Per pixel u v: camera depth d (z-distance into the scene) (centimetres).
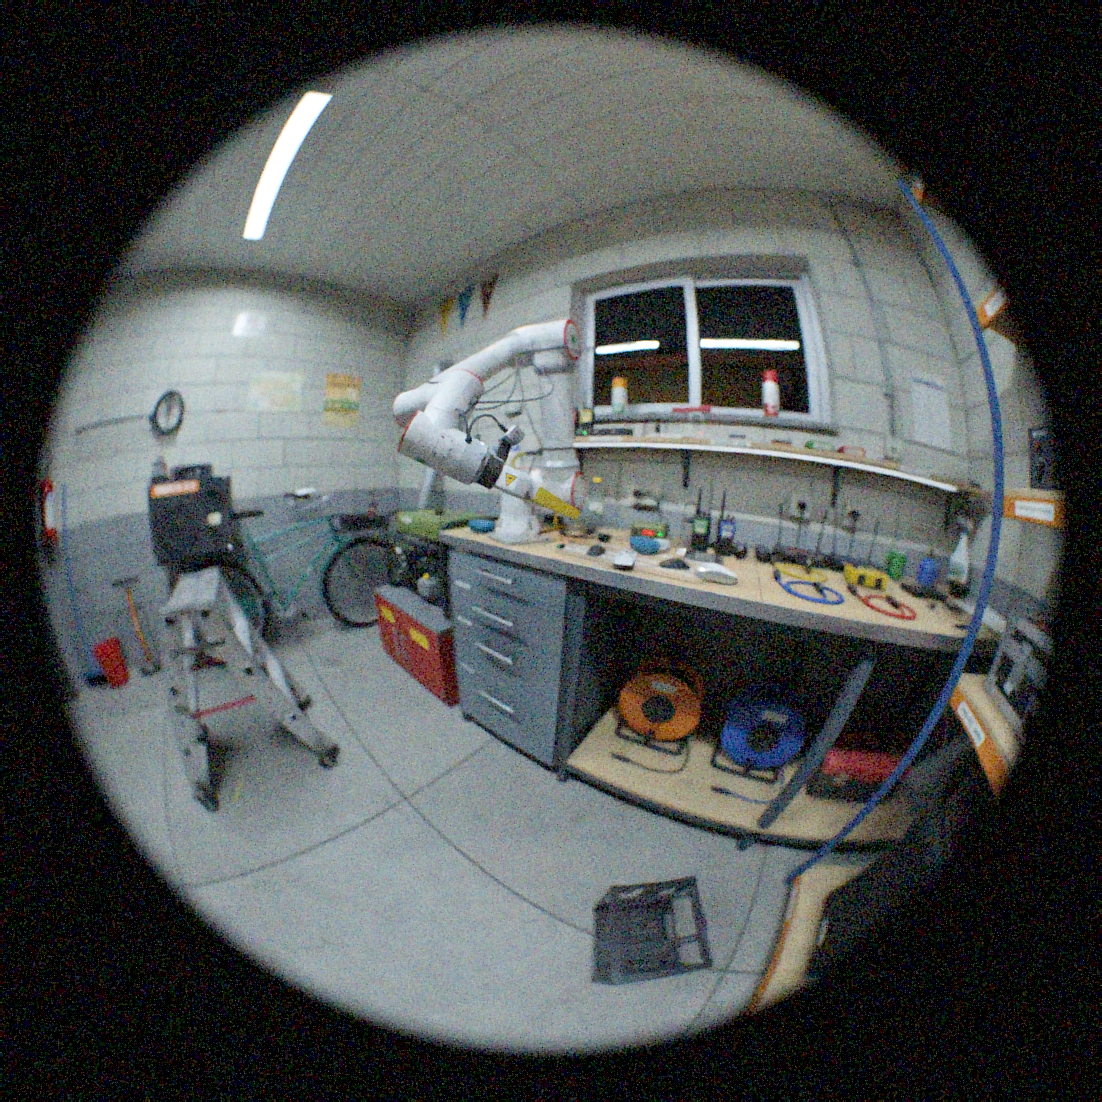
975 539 33.1
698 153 47.8
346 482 204.0
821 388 81.1
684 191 76.5
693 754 86.9
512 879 52.2
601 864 58.0
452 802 79.3
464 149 56.5
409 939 24.4
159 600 83.1
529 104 32.0
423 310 203.2
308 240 88.3
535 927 35.8
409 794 78.7
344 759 85.5
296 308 130.5
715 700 113.5
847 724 74.7
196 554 84.5
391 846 55.4
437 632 122.0
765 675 99.9
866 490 70.5
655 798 70.2
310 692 117.6
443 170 68.6
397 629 146.7
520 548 85.5
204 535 88.1
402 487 238.9
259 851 29.1
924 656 27.7
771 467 92.4
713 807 62.4
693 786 72.5
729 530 83.6
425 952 21.4
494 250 145.1
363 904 30.9
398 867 48.4
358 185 61.7
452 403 46.5
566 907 42.9
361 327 179.5
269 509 155.4
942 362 33.6
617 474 129.9
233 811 36.5
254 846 29.6
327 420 180.2
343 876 37.7
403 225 105.7
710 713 108.0
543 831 71.3
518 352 72.6
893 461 61.2
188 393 85.0
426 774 89.8
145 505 71.8
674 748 91.2
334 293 149.6
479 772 95.3
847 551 77.7
